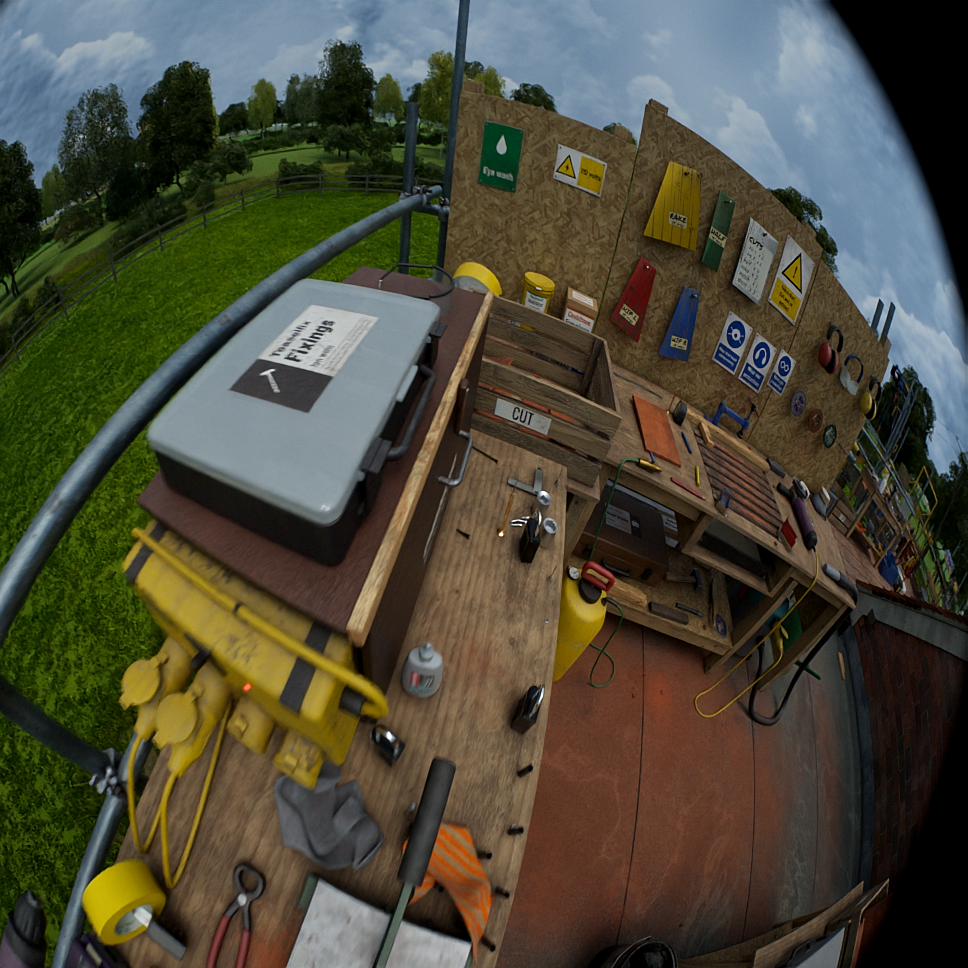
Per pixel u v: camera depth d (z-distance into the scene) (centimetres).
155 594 31.8
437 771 37.5
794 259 70.2
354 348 41.3
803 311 78.3
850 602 72.9
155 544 33.6
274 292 67.6
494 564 71.1
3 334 778.3
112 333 834.1
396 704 54.7
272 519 30.7
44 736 31.5
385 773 48.5
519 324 130.9
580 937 82.9
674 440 109.8
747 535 91.1
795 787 93.7
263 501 29.5
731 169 70.0
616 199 102.1
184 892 32.6
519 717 50.0
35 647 310.7
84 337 842.6
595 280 124.4
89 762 41.9
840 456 92.0
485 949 33.8
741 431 118.5
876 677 82.8
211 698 37.5
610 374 90.6
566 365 119.6
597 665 148.2
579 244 119.0
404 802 46.2
